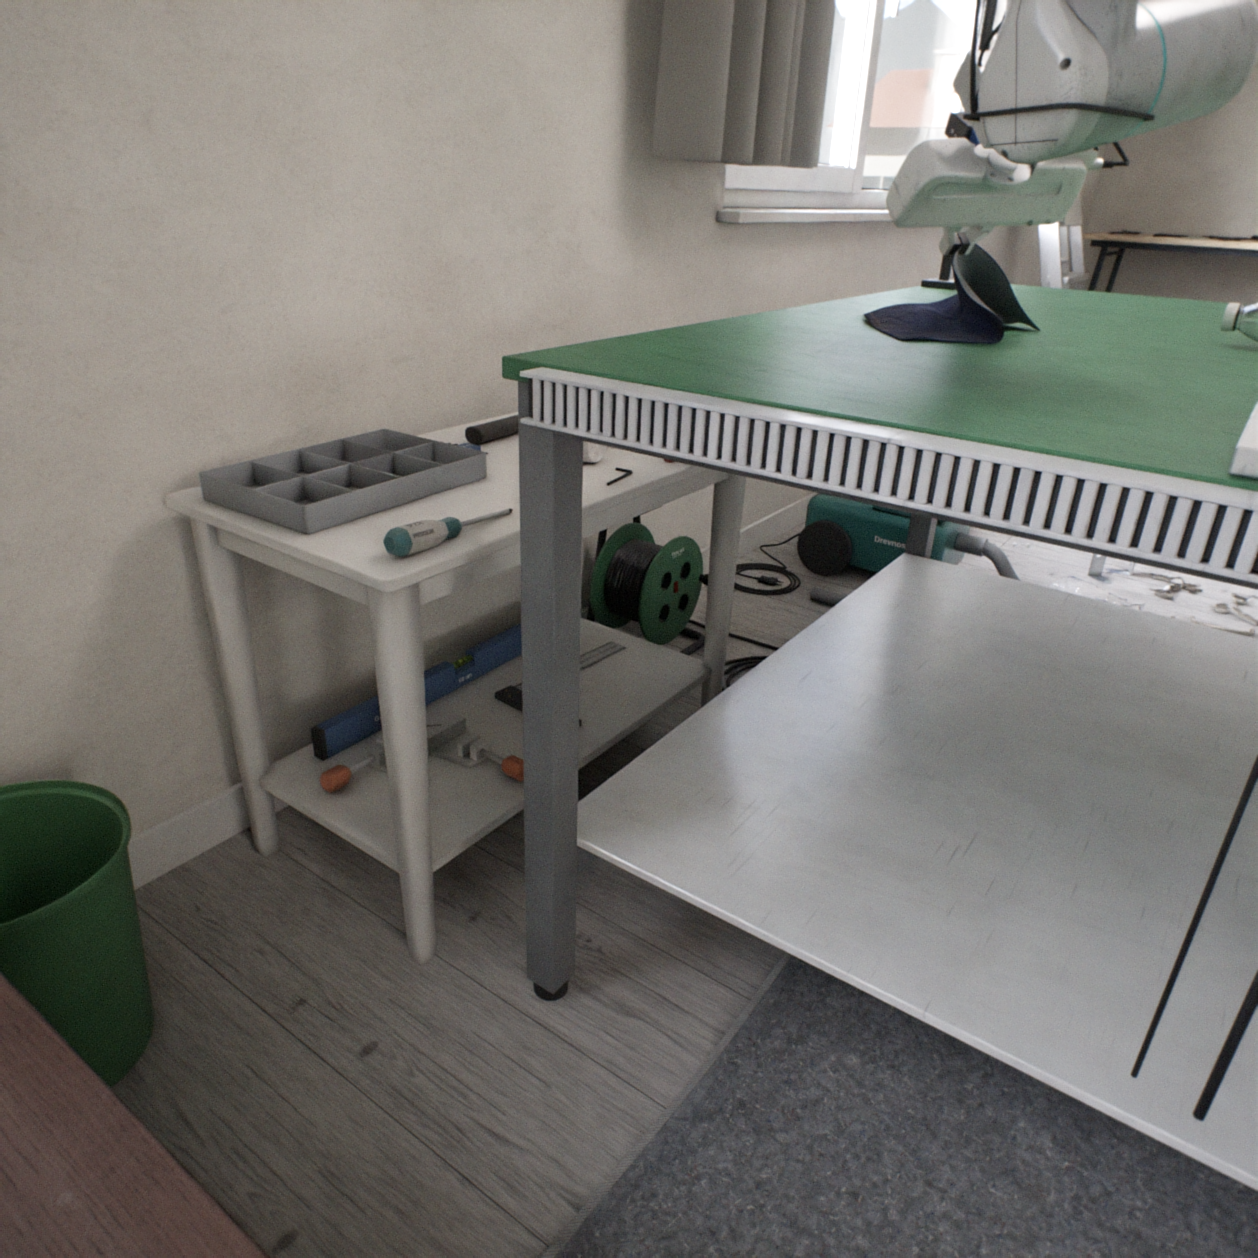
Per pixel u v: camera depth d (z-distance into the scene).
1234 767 1.264
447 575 1.038
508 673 1.631
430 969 1.196
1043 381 0.809
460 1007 1.142
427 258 1.422
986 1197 0.943
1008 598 1.774
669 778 1.196
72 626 1.142
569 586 0.922
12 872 1.070
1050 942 0.954
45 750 1.158
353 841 1.219
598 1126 1.004
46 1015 0.926
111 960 0.973
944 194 0.933
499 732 1.456
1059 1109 1.037
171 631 1.252
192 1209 0.496
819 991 1.180
